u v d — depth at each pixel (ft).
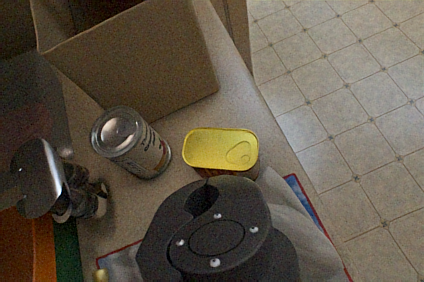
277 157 1.353
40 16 1.097
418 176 3.912
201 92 1.521
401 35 4.858
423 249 3.572
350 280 1.092
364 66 4.761
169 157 1.456
